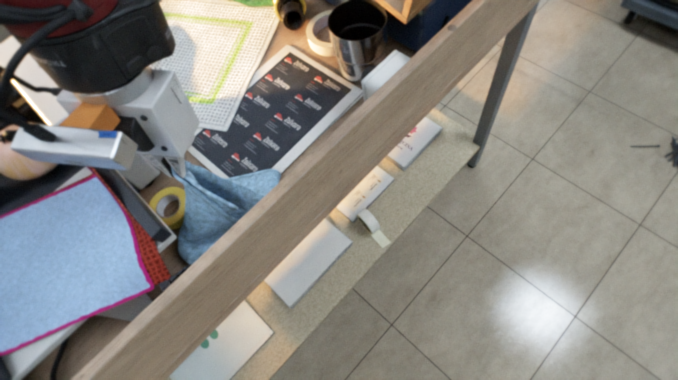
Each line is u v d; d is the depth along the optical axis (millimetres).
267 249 551
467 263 1424
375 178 1397
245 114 714
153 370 516
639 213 1427
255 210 484
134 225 495
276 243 561
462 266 1421
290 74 743
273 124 696
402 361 1309
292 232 579
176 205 653
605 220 1431
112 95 325
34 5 249
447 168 1400
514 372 1256
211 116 718
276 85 735
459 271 1415
